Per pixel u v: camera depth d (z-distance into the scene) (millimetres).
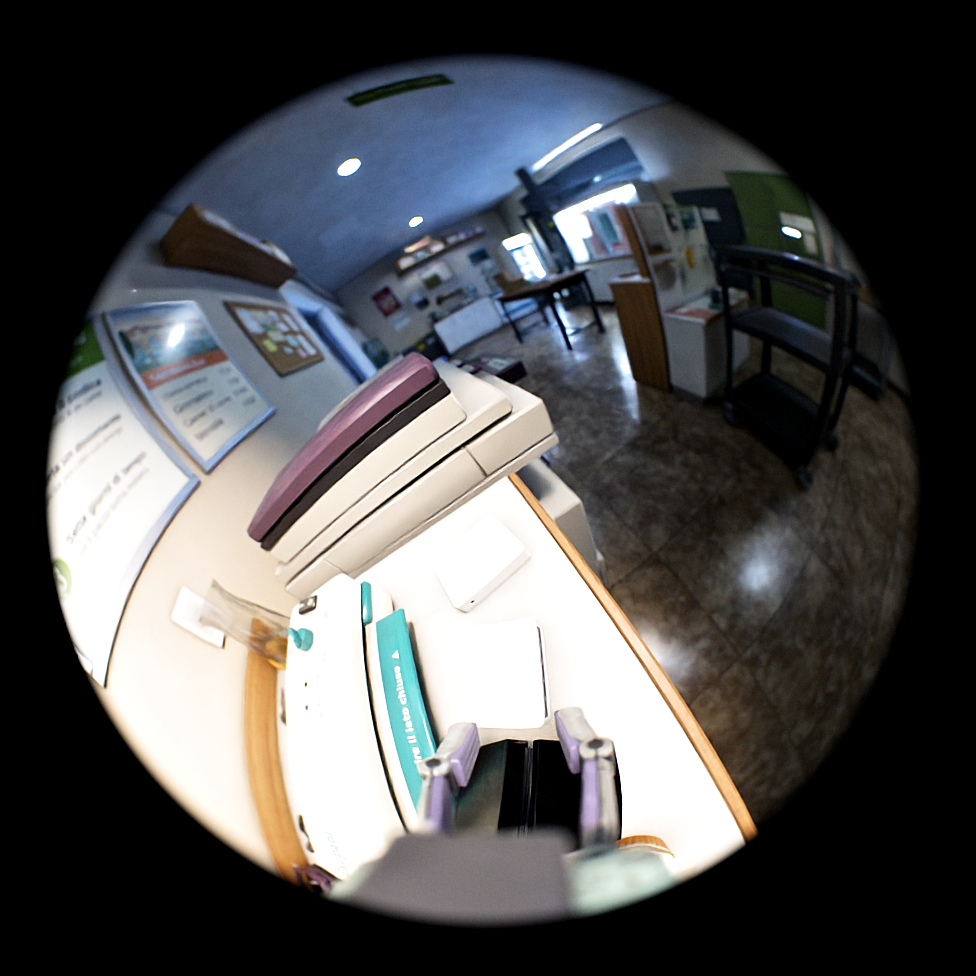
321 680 155
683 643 642
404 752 123
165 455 248
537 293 2298
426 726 137
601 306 3439
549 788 69
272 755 149
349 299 4154
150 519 177
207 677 159
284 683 277
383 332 4930
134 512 137
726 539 763
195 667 148
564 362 2498
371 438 297
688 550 851
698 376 1102
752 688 344
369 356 3533
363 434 291
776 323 453
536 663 160
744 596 584
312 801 58
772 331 453
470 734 74
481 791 79
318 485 303
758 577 579
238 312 650
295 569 365
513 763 88
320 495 312
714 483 936
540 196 2205
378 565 361
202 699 119
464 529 323
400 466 339
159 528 194
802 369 755
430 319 4906
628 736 102
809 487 539
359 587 258
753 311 582
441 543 326
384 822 56
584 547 622
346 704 137
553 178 1964
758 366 1080
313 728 120
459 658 211
